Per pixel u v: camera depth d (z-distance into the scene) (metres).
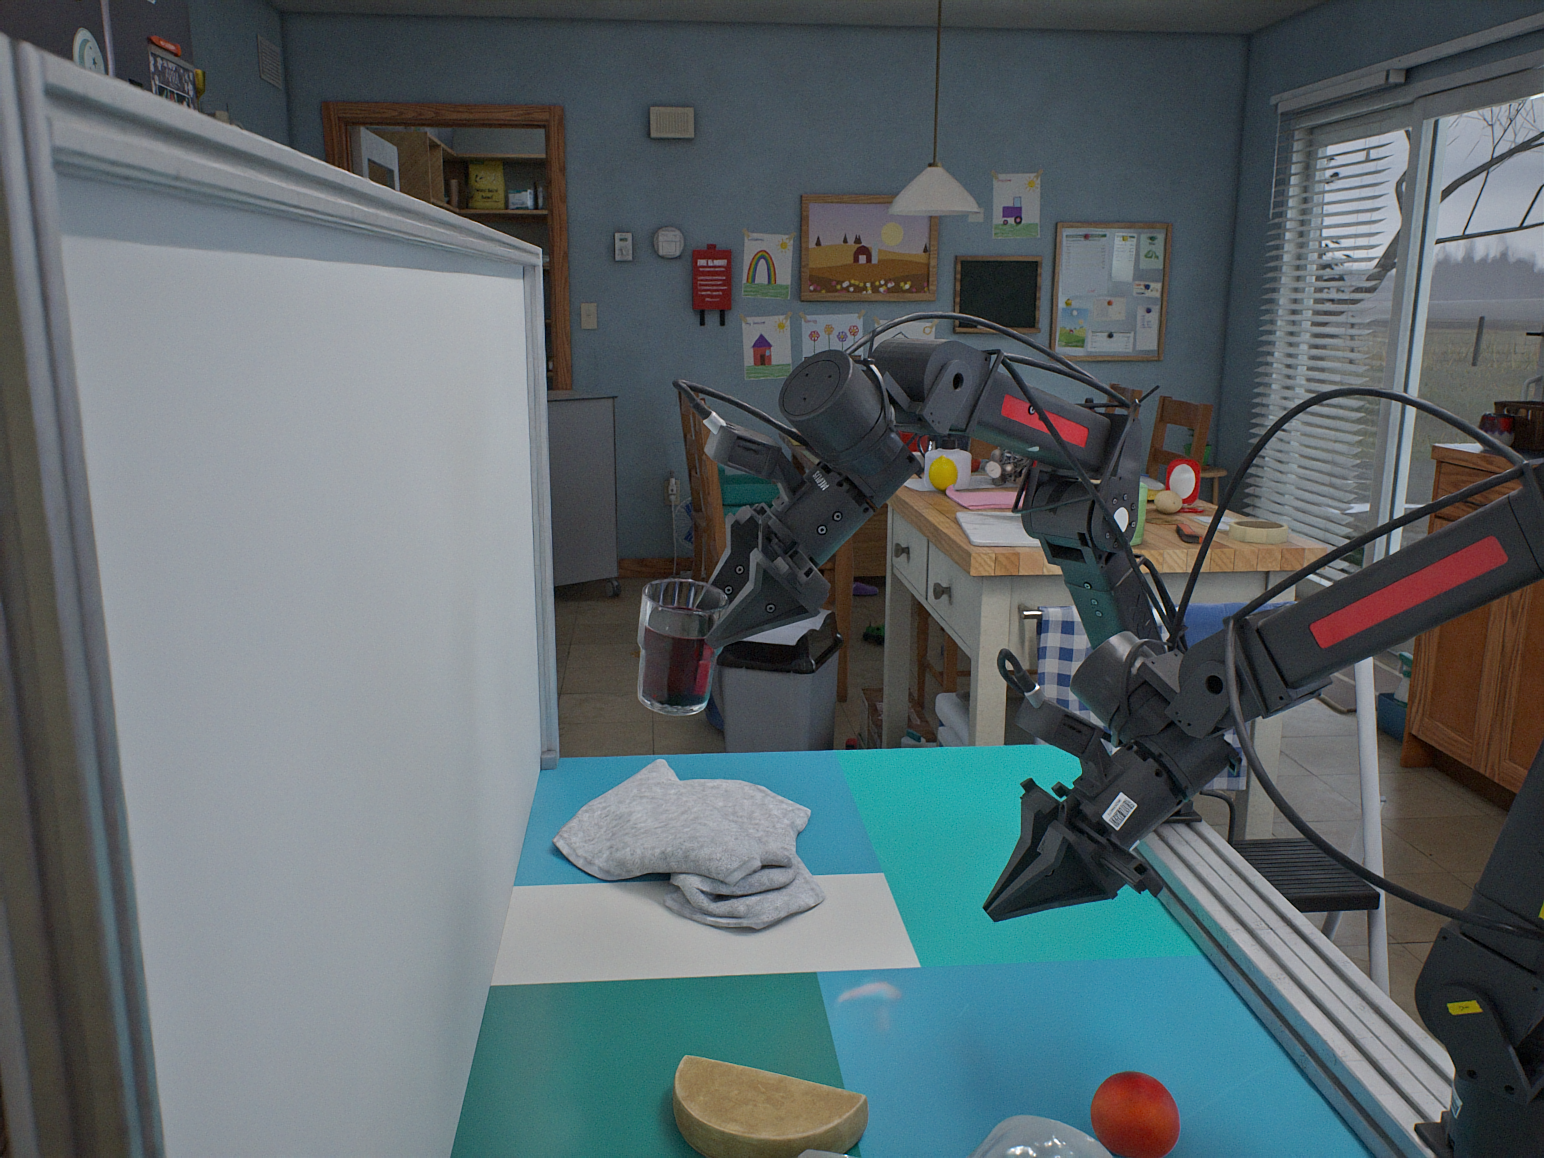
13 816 0.272
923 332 5.847
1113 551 1.105
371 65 5.382
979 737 2.152
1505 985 0.734
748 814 1.306
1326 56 5.062
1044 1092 0.917
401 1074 0.693
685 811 1.288
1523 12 3.933
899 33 5.551
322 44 5.347
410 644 0.737
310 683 0.523
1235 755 0.878
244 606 0.441
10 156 0.245
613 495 5.491
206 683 0.403
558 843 1.298
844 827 1.369
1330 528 4.964
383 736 0.661
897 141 5.651
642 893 1.218
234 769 0.428
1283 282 5.355
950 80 5.615
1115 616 1.164
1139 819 0.871
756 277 5.723
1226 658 0.781
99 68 1.901
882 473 0.922
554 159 5.518
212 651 0.409
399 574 0.709
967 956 1.104
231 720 0.426
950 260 5.787
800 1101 0.858
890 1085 0.924
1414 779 3.521
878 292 5.780
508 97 5.460
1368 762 1.892
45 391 0.257
